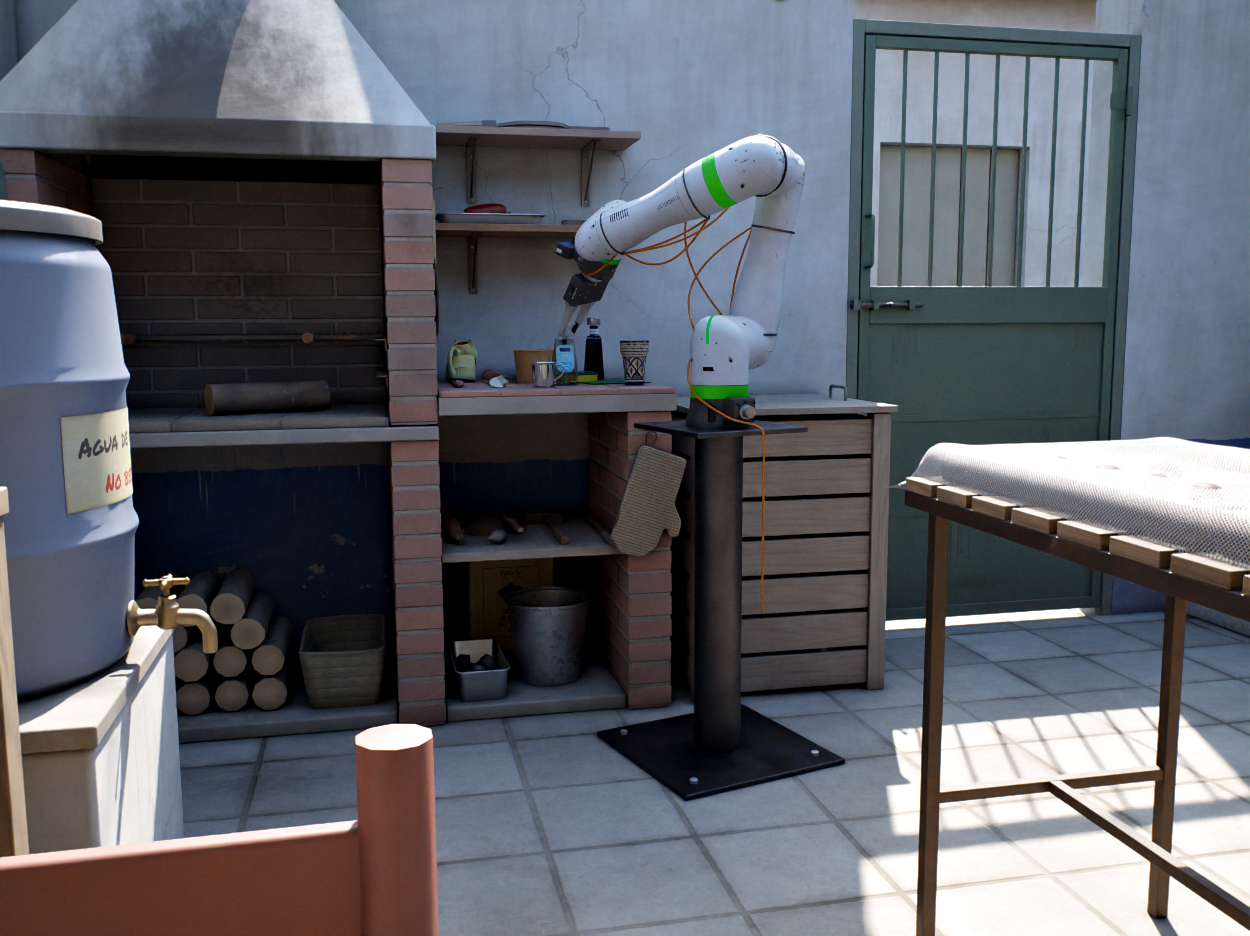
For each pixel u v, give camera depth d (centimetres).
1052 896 198.5
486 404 275.4
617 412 296.7
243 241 305.9
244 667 282.6
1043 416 374.2
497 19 319.5
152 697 175.1
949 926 188.8
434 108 318.8
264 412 284.7
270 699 284.0
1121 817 229.9
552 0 322.2
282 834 43.7
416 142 264.1
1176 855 213.5
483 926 189.5
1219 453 170.7
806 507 300.4
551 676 302.2
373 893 43.7
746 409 245.2
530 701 290.8
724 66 335.4
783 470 297.6
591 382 306.6
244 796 242.3
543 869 209.2
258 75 261.3
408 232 267.3
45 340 144.1
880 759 261.1
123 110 251.1
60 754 138.4
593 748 268.7
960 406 367.7
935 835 179.3
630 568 289.8
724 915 192.7
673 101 333.4
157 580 165.2
